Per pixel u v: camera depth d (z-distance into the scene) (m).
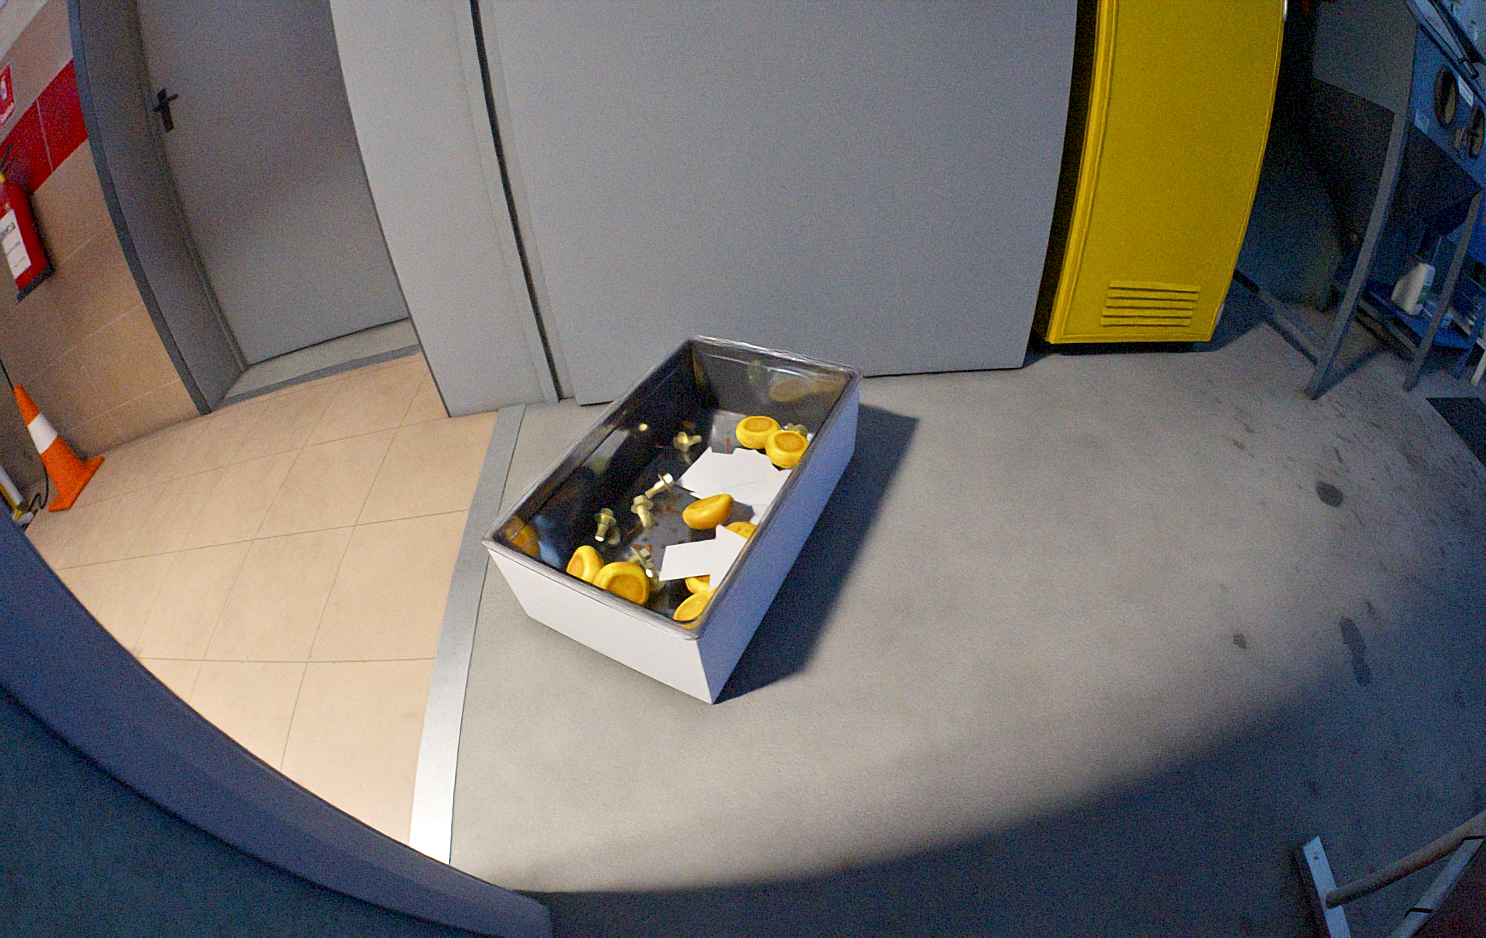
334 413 1.244
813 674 0.732
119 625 0.747
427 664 0.747
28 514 1.020
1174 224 0.989
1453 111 0.463
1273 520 0.852
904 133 0.844
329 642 0.766
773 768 0.643
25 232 0.592
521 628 0.794
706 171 0.869
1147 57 0.732
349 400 1.280
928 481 0.973
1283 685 0.620
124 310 1.014
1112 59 0.740
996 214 0.953
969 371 1.207
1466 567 0.668
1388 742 0.492
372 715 0.681
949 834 0.567
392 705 0.695
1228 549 0.817
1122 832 0.532
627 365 1.111
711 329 1.078
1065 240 1.039
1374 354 1.370
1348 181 0.924
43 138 0.496
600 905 0.523
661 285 1.005
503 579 0.859
